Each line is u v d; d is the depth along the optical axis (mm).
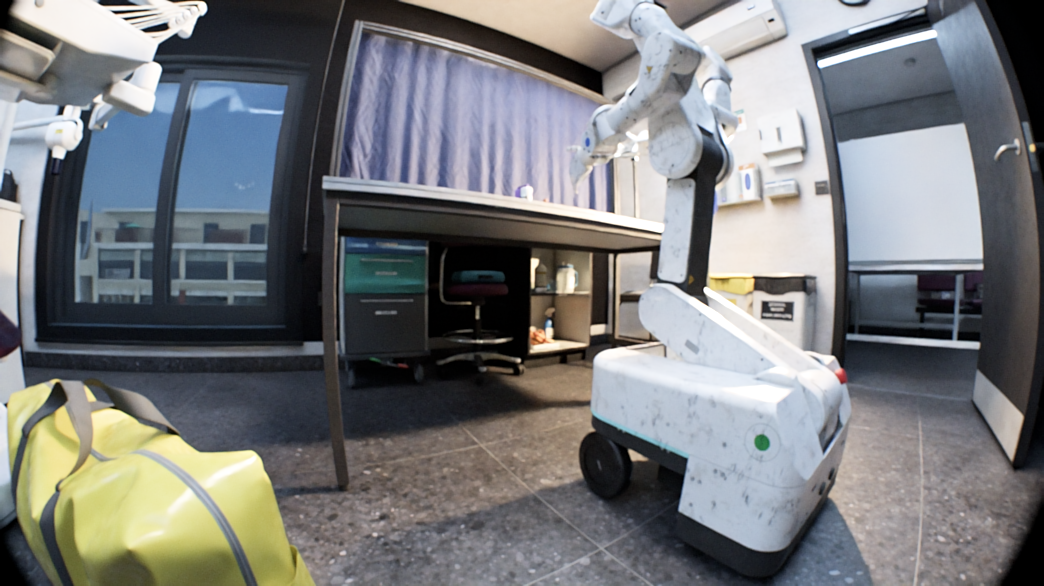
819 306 1577
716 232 2208
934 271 1838
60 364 998
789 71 1601
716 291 1867
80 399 269
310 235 1907
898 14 893
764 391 496
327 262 760
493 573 533
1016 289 443
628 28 705
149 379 1256
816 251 1594
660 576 494
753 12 1568
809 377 541
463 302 2044
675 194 834
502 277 2052
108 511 180
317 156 1907
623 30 722
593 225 1183
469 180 1716
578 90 2007
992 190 585
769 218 1856
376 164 1469
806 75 1508
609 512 726
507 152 1812
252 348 1722
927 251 1301
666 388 628
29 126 737
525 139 1879
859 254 1732
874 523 441
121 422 369
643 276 2808
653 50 639
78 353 1088
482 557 579
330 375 762
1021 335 396
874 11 1017
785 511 392
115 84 526
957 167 1060
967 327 1765
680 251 825
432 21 2248
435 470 930
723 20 1768
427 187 875
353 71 1385
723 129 872
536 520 709
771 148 1714
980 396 660
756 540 410
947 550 257
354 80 1389
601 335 3110
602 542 617
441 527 670
